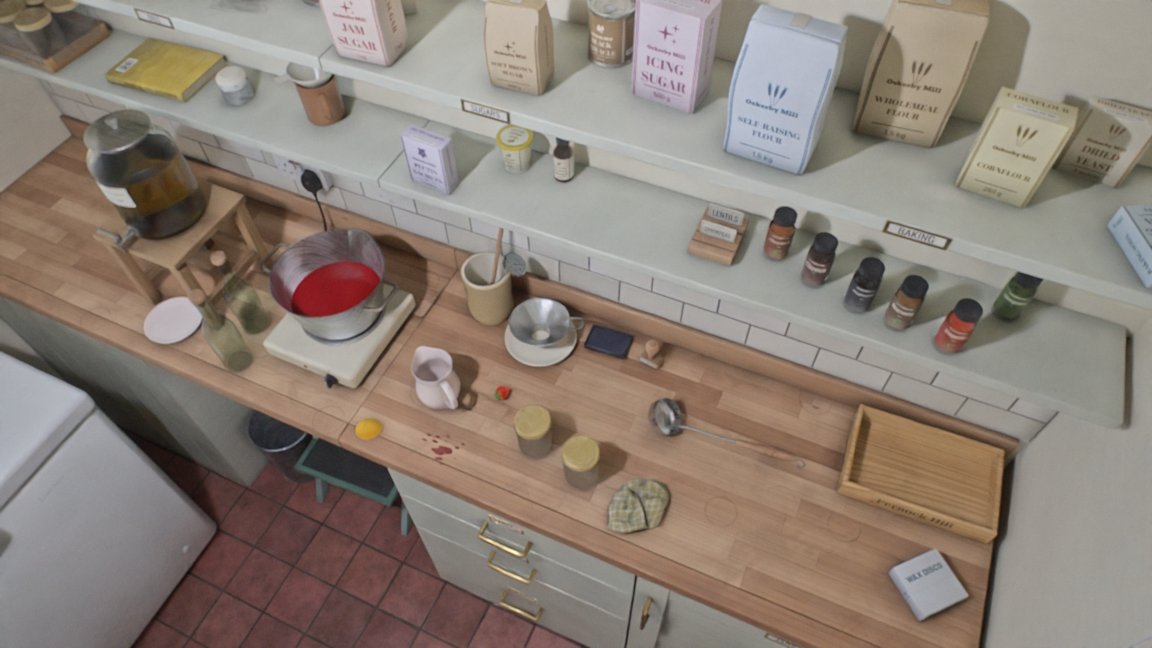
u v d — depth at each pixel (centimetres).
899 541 150.6
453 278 192.3
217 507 252.5
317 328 166.0
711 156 105.2
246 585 237.1
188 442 244.5
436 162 138.5
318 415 169.2
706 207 141.4
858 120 105.6
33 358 240.8
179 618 231.3
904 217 97.9
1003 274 127.3
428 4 128.7
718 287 130.1
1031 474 148.5
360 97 162.0
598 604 180.7
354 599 234.3
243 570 239.9
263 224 204.3
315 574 238.9
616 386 172.8
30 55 168.2
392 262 195.7
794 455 162.0
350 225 199.5
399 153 151.5
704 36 101.0
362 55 117.8
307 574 239.1
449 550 200.5
